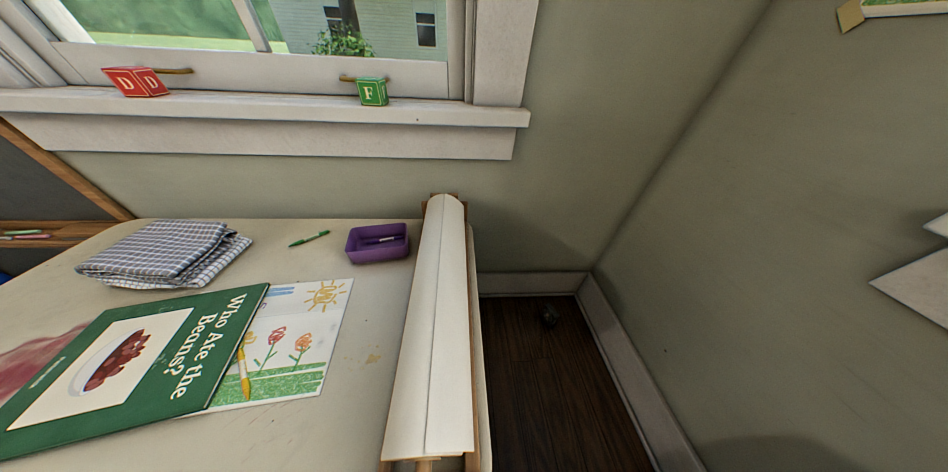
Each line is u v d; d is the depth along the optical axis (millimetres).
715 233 493
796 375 376
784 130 388
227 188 605
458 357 265
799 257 372
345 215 688
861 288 315
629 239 740
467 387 253
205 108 423
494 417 691
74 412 277
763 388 417
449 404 224
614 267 811
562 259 895
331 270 478
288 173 584
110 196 603
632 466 622
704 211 515
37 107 409
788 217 384
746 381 441
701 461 522
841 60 330
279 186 608
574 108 511
